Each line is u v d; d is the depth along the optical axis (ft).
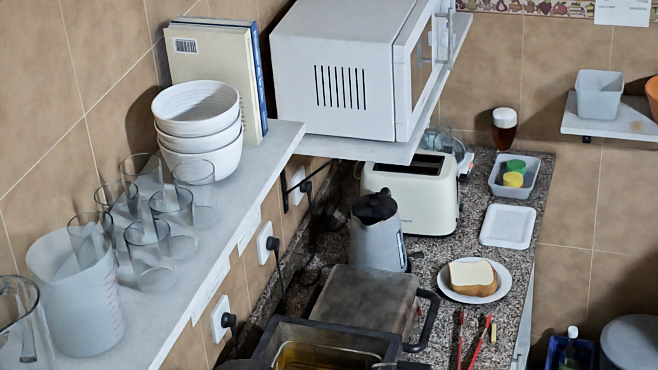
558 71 9.717
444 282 8.502
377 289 7.958
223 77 5.899
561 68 9.691
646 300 10.819
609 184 10.205
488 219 9.234
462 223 9.286
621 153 9.978
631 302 10.892
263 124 6.143
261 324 8.102
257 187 5.709
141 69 5.837
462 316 8.079
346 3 7.814
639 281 10.717
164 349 4.657
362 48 7.241
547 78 9.792
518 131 10.200
